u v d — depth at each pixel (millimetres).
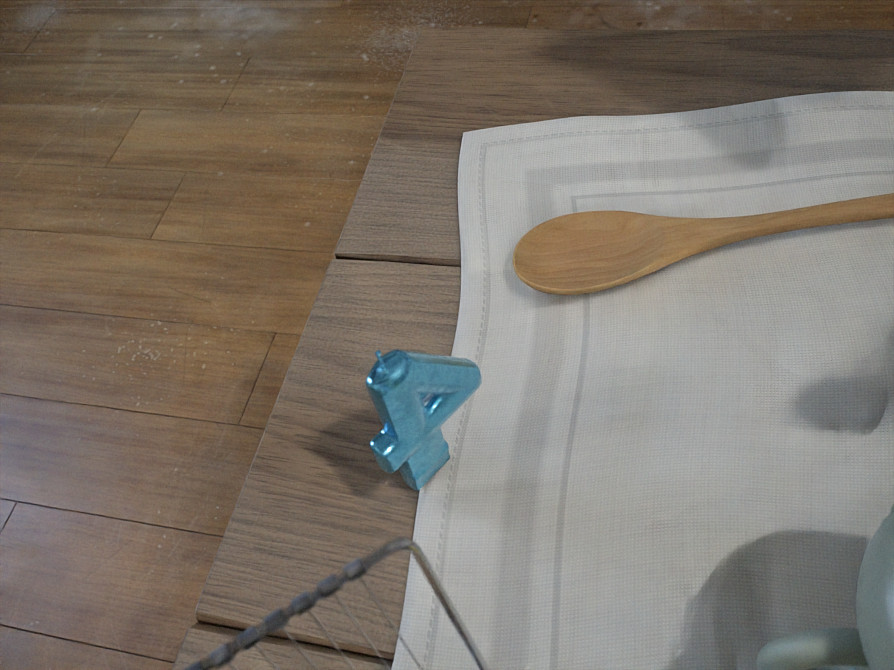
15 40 2109
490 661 297
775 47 454
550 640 298
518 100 463
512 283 390
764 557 303
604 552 313
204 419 1369
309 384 378
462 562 318
